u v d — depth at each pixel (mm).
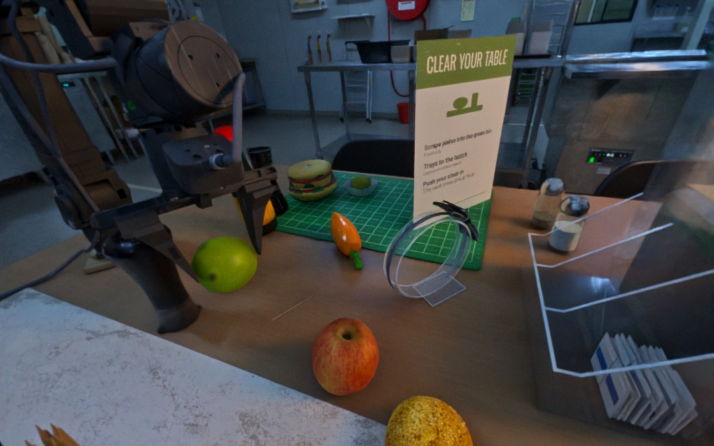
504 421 273
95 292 450
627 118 1775
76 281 474
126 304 425
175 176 232
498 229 544
